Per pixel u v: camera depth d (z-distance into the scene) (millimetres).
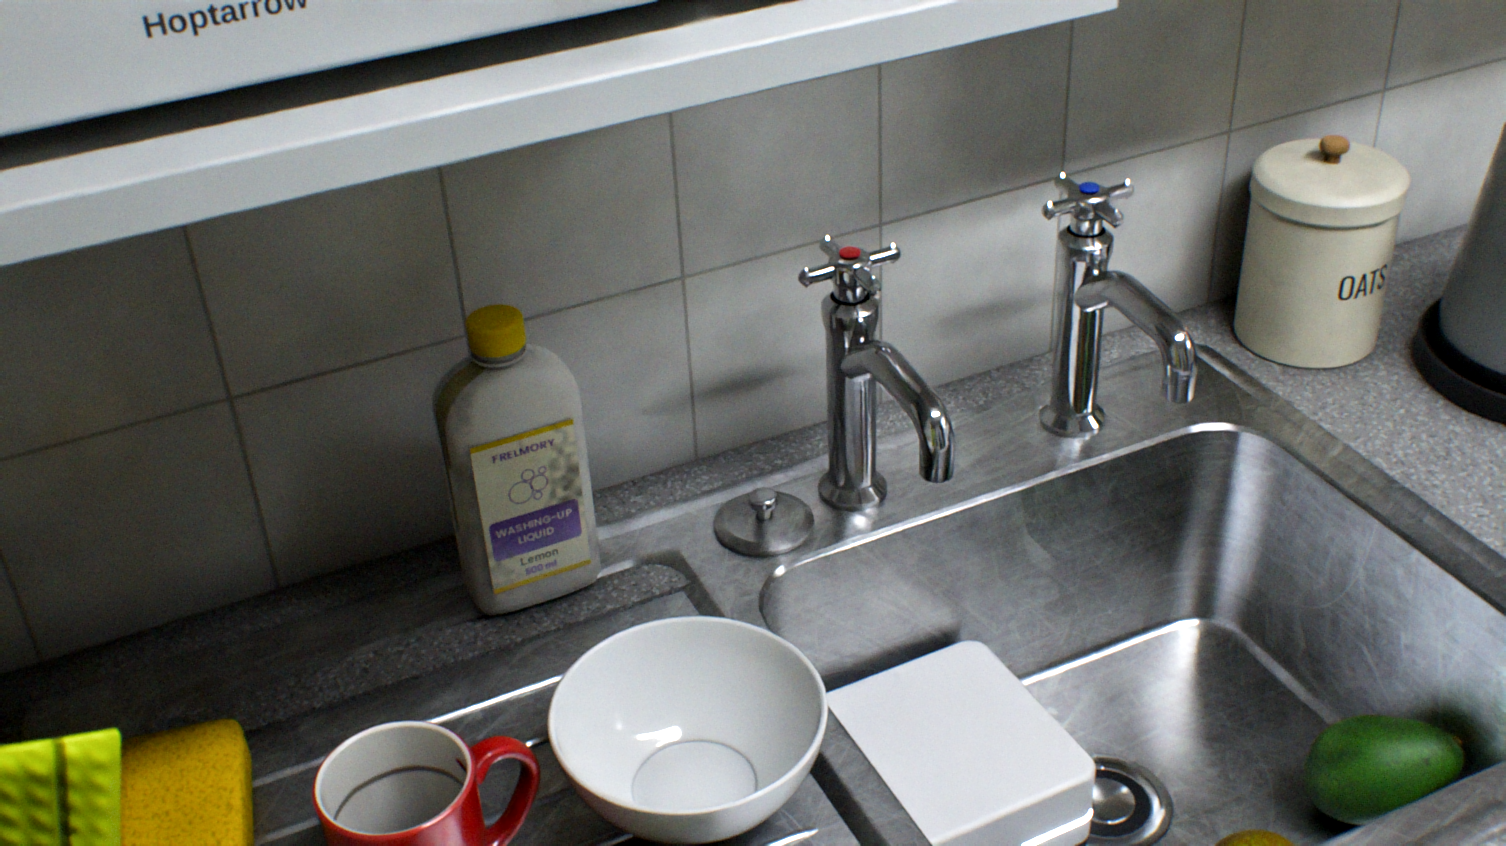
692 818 833
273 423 1033
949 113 1138
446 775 866
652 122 1042
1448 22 1301
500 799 938
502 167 1013
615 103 582
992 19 633
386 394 1057
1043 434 1198
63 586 1027
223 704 1007
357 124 550
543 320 1080
